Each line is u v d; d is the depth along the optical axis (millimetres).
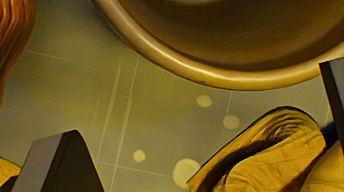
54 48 362
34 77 361
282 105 383
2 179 358
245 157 379
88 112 366
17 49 283
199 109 376
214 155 377
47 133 363
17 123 360
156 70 371
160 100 372
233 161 378
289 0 331
